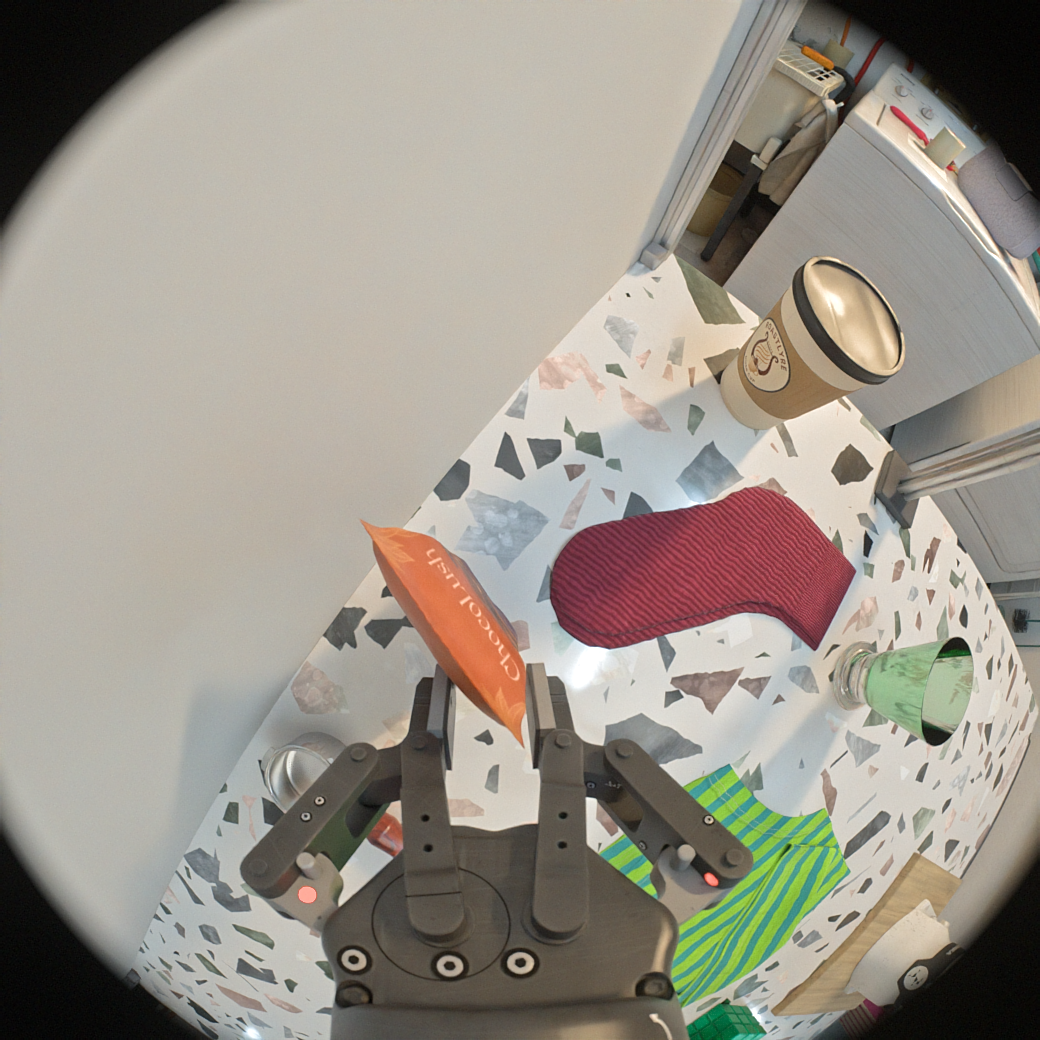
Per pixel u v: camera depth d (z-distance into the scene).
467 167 0.098
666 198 0.280
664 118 0.159
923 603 0.339
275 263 0.073
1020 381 0.631
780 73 0.526
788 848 0.293
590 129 0.125
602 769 0.121
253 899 0.253
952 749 0.321
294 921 0.254
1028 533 0.754
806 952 0.275
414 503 0.297
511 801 0.290
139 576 0.089
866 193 0.558
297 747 0.248
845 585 0.323
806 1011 0.239
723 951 0.267
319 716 0.288
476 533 0.315
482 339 0.205
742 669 0.316
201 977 0.213
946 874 0.279
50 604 0.058
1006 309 0.455
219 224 0.053
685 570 0.314
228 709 0.203
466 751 0.293
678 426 0.338
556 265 0.212
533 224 0.157
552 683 0.159
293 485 0.143
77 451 0.053
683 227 0.315
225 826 0.264
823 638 0.325
